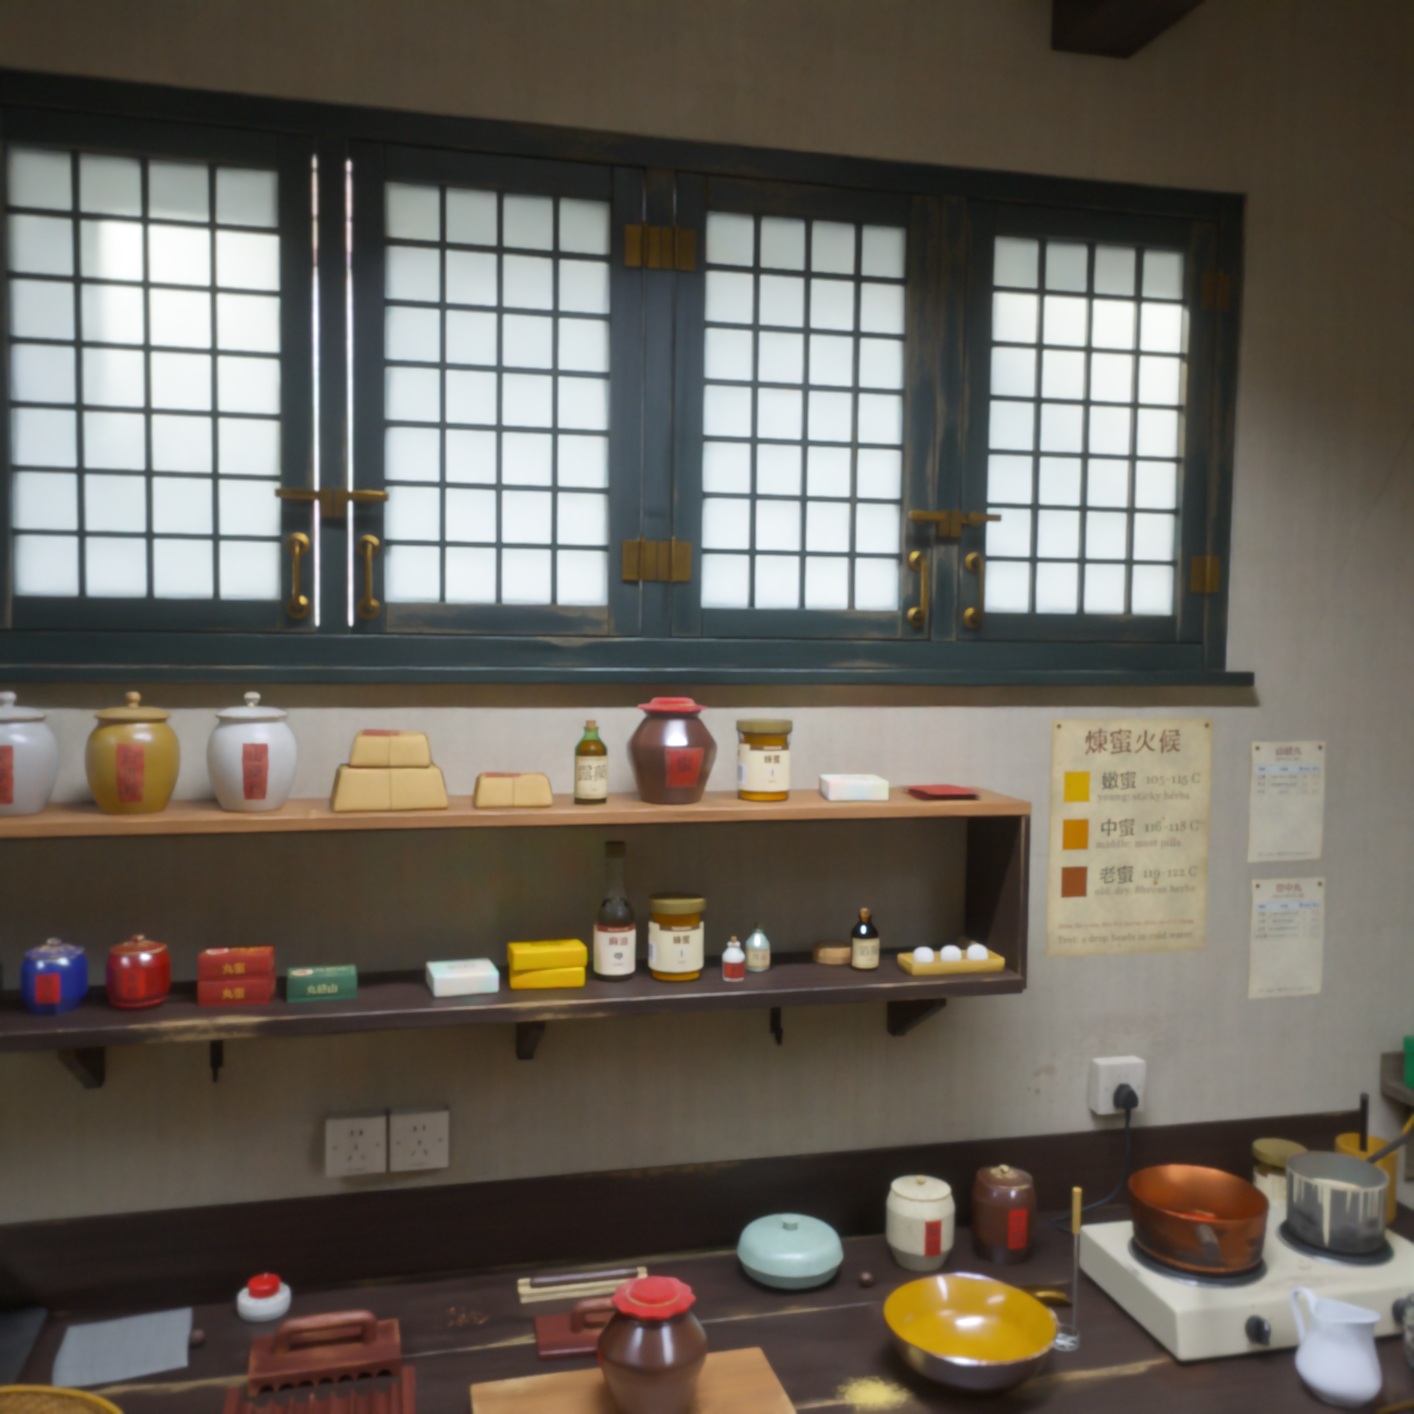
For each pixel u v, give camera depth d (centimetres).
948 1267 208.7
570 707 206.0
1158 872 231.6
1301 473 233.8
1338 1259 195.8
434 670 197.9
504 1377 176.8
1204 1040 235.8
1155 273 228.2
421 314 200.2
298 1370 173.6
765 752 197.3
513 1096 207.4
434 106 196.2
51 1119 191.9
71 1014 177.6
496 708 203.3
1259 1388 177.1
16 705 187.7
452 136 197.7
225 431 194.7
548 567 206.8
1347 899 241.1
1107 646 227.7
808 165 210.6
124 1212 195.0
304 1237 200.1
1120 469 228.8
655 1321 161.4
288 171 192.7
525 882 205.9
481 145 198.7
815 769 216.0
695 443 209.0
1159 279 228.4
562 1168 209.9
